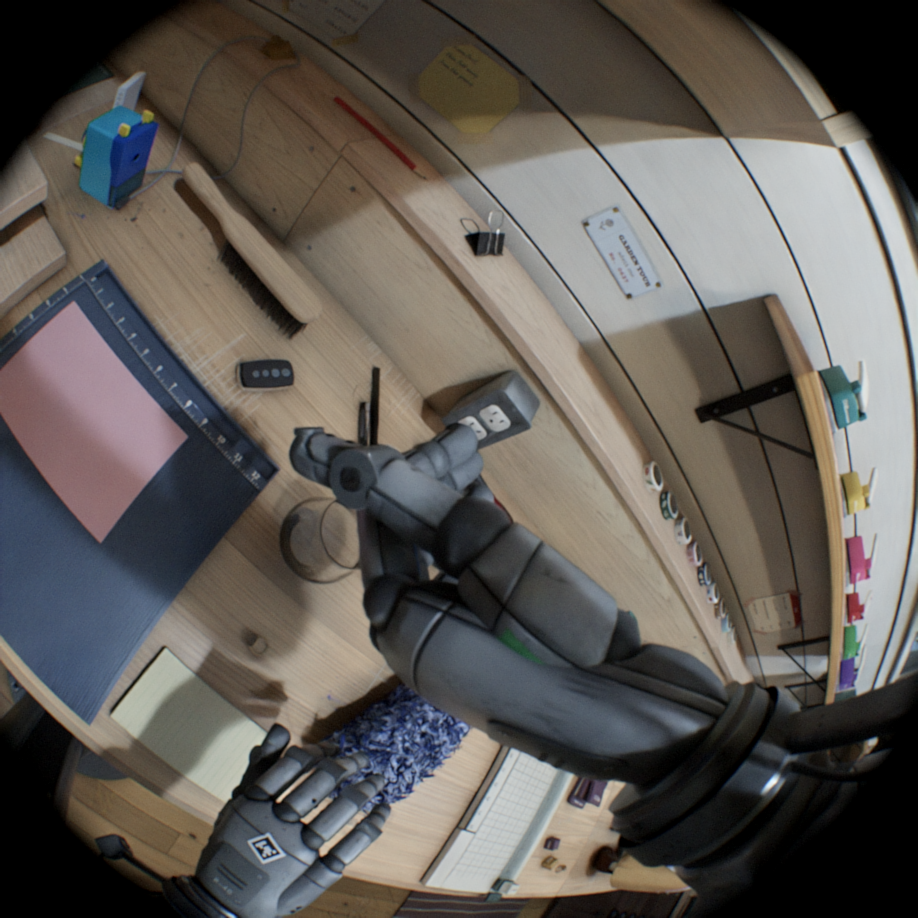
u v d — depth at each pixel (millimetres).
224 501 374
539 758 95
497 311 437
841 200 224
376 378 535
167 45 275
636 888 415
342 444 122
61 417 273
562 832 526
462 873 376
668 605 653
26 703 405
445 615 99
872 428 355
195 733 281
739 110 148
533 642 90
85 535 271
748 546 605
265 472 416
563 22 243
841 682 488
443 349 516
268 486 419
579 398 487
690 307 424
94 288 307
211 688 313
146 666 282
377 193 400
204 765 273
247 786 184
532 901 1329
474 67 324
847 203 220
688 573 598
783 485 498
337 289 521
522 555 98
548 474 579
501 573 96
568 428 510
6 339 227
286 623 390
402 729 357
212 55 278
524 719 88
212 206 374
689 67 170
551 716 84
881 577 458
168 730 265
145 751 245
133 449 322
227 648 342
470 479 176
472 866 390
